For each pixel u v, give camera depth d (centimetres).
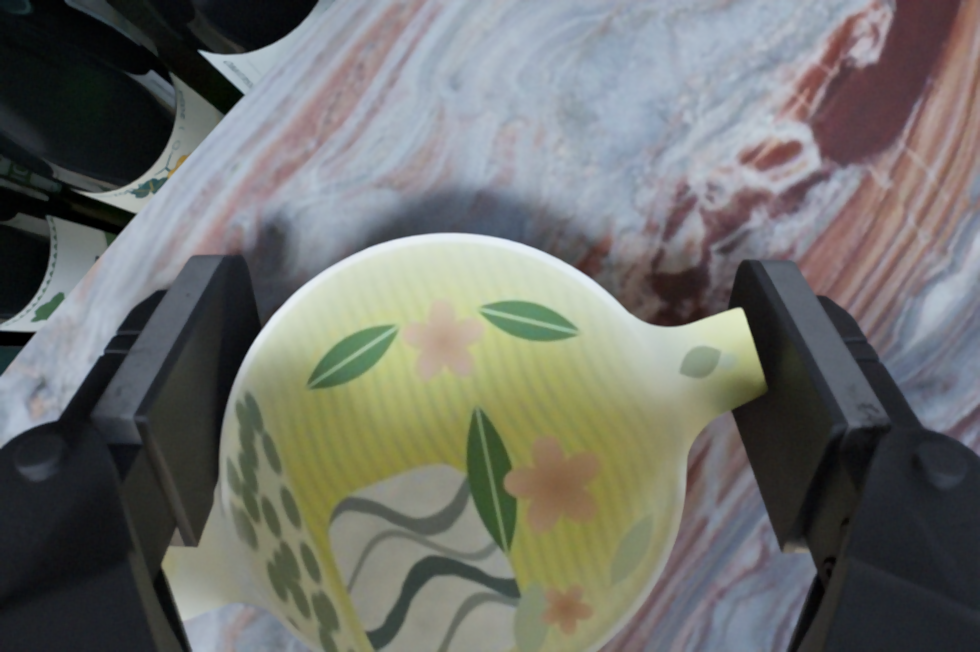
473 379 9.2
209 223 12.6
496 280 9.3
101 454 6.9
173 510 8.4
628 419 9.2
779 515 8.9
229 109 44.5
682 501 9.2
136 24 44.8
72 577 5.3
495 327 9.2
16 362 12.8
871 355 9.0
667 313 12.3
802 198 12.2
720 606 12.2
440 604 9.2
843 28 12.2
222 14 28.7
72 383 12.7
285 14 30.6
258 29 30.4
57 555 6.0
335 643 9.4
